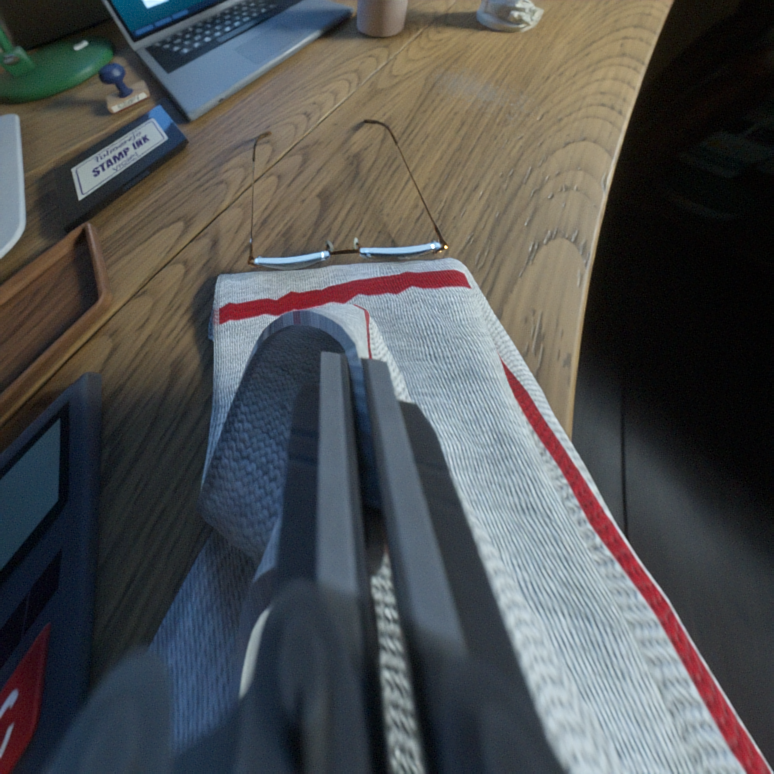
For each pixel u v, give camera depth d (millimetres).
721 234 619
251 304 171
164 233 224
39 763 113
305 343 125
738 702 468
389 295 157
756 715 465
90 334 186
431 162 238
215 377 158
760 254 597
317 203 224
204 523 134
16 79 422
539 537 116
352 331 84
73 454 144
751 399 605
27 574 130
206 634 120
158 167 274
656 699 105
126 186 251
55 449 144
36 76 419
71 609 124
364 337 90
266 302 170
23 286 211
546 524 116
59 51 470
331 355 74
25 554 132
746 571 511
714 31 625
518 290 171
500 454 124
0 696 118
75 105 382
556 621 110
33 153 321
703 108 515
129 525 138
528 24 358
